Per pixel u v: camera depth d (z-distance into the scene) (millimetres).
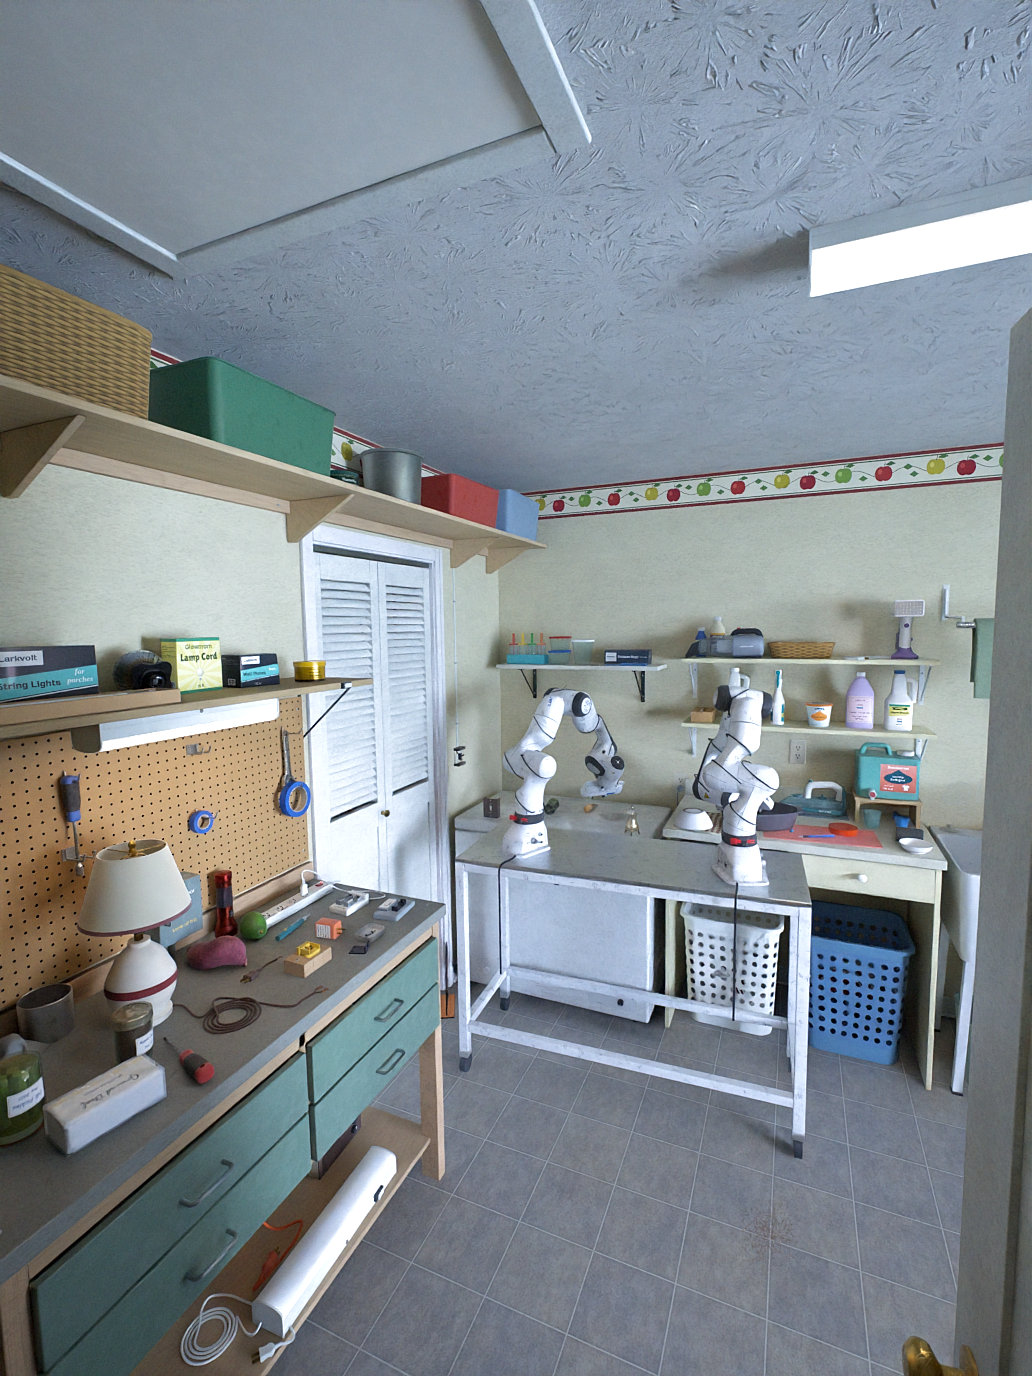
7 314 1078
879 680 2814
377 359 1701
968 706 2690
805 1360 1508
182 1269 1131
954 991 2805
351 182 1017
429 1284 1694
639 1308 1627
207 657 1642
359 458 2383
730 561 3020
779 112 895
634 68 821
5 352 1081
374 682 2529
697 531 3069
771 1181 1992
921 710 2760
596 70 824
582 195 1063
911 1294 1652
